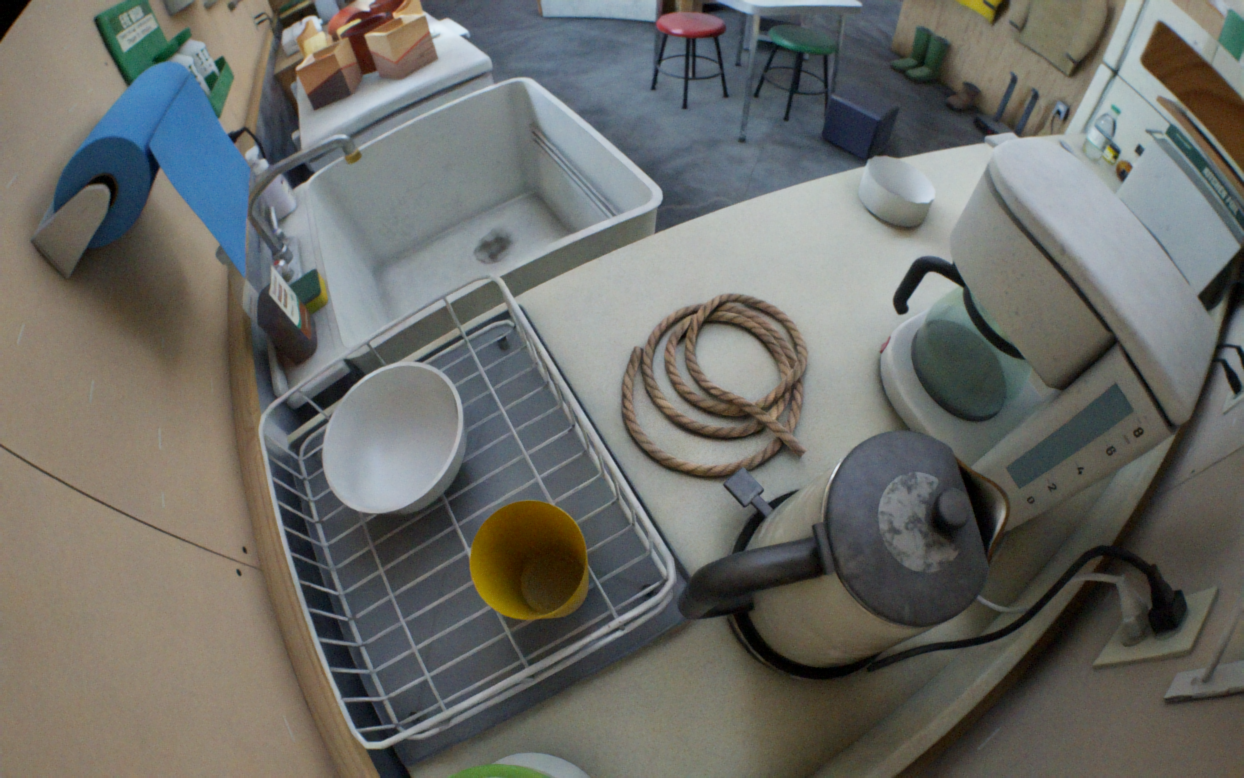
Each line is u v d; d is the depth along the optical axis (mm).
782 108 2097
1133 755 167
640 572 491
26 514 140
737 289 596
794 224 634
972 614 467
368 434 497
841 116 1808
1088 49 1141
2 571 106
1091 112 835
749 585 287
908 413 511
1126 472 471
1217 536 236
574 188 966
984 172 287
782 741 439
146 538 275
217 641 318
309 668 413
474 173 1034
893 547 269
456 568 496
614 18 2581
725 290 596
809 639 358
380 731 459
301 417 668
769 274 604
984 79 2032
